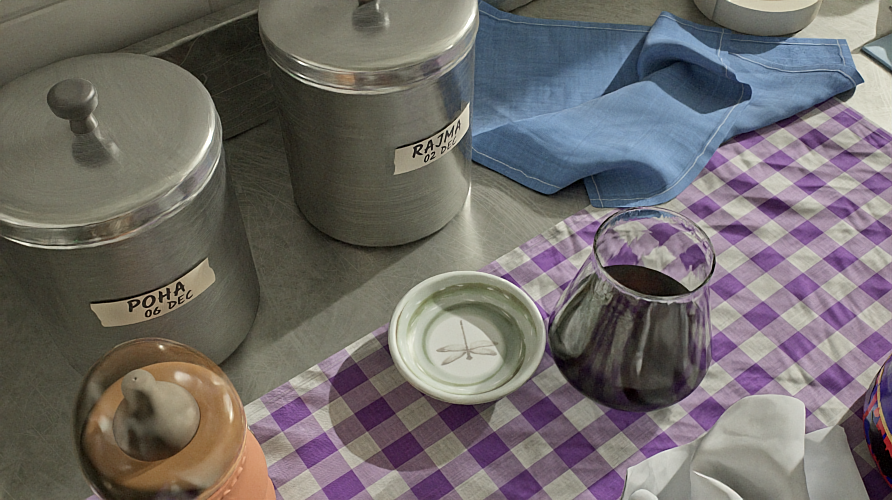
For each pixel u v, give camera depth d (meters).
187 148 0.450
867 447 0.521
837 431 0.506
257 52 0.646
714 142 0.669
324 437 0.523
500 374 0.539
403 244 0.618
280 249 0.615
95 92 0.442
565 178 0.641
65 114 0.436
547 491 0.502
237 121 0.676
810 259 0.610
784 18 0.756
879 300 0.588
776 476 0.450
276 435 0.523
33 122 0.459
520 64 0.742
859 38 0.768
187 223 0.459
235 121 0.675
